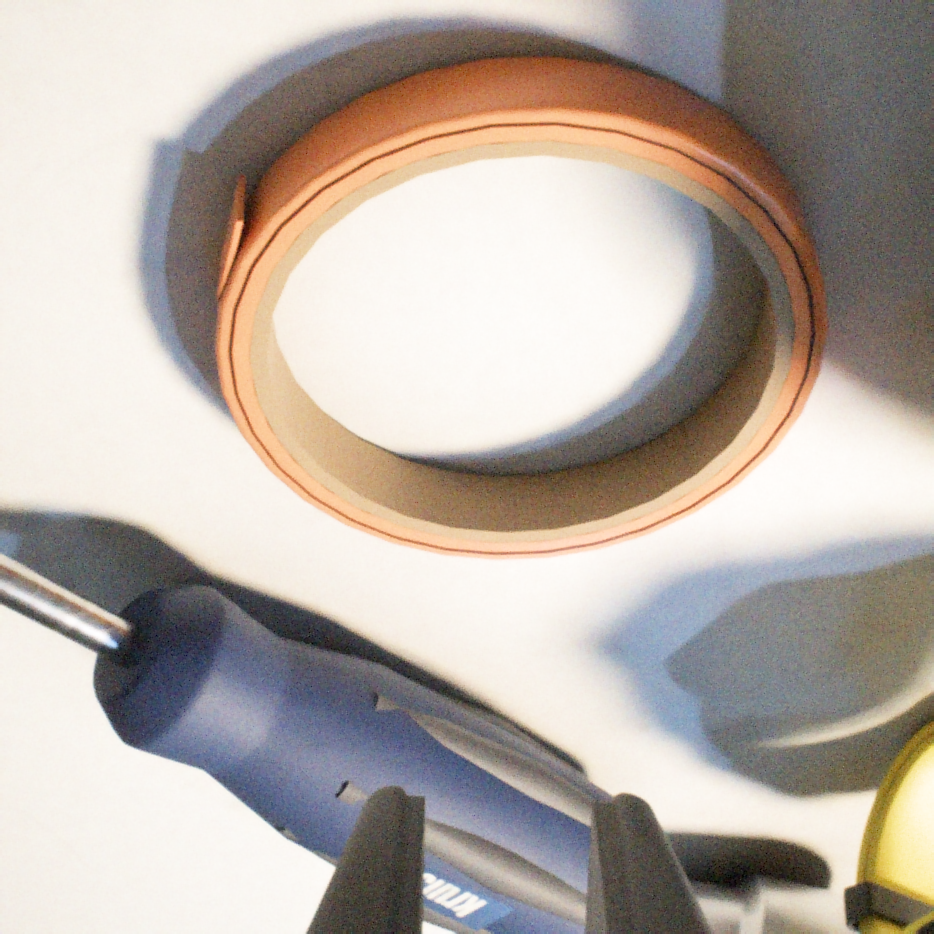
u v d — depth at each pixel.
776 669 0.275
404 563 0.254
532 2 0.189
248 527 0.247
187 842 0.305
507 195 0.207
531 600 0.261
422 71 0.195
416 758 0.253
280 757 0.244
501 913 0.266
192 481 0.240
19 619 0.260
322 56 0.193
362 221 0.209
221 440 0.235
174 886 0.315
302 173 0.194
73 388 0.227
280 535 0.249
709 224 0.211
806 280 0.204
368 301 0.218
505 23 0.191
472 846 0.258
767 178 0.197
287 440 0.220
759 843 0.311
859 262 0.216
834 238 0.214
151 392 0.228
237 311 0.204
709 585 0.260
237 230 0.197
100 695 0.240
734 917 0.303
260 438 0.220
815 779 0.297
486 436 0.236
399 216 0.209
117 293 0.216
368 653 0.269
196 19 0.189
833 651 0.272
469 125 0.187
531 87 0.189
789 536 0.253
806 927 0.300
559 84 0.189
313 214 0.195
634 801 0.094
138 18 0.189
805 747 0.291
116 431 0.233
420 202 0.208
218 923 0.325
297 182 0.193
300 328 0.221
